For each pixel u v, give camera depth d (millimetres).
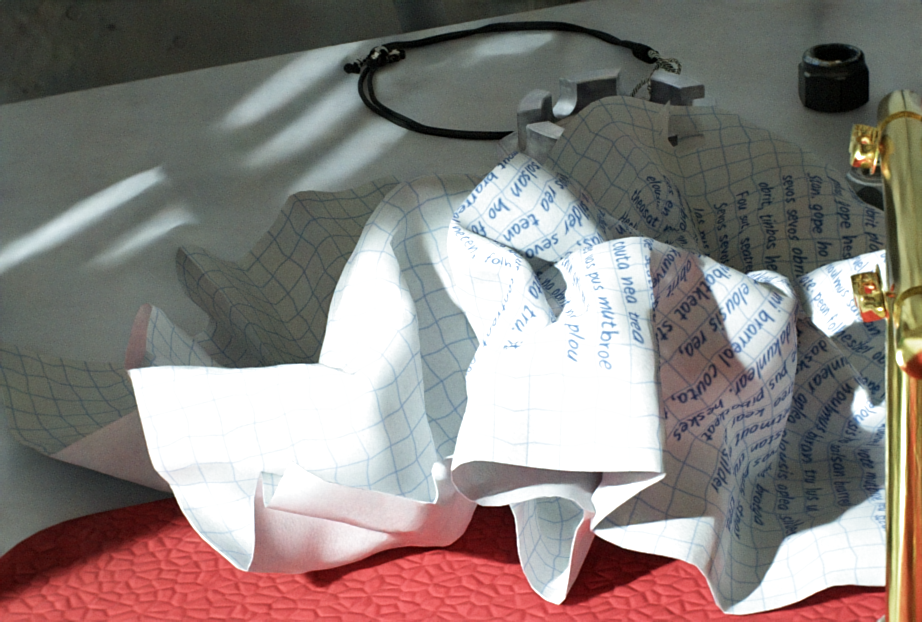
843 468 421
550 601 389
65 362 472
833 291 455
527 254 404
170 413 391
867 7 629
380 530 381
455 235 395
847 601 387
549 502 414
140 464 428
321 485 370
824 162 507
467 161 557
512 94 591
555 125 524
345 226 473
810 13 627
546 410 369
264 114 589
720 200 508
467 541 410
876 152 288
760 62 600
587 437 367
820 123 564
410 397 400
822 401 415
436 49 621
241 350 476
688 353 388
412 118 582
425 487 406
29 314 502
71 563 411
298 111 590
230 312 456
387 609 393
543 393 369
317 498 373
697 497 389
